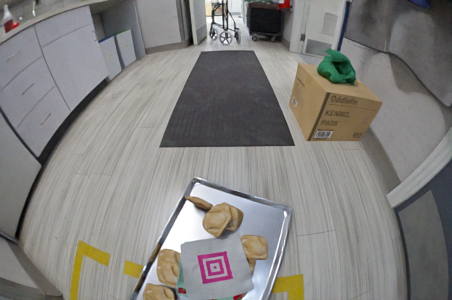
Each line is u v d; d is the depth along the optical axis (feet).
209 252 1.323
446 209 0.463
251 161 2.092
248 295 1.085
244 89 3.288
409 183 1.149
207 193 1.811
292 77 3.803
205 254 1.305
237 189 1.839
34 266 0.726
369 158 2.029
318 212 1.586
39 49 1.275
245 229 1.530
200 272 1.197
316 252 1.296
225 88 3.331
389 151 1.622
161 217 1.615
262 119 2.608
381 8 1.010
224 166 2.053
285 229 1.464
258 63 4.370
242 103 2.934
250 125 2.527
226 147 2.258
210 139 2.348
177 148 2.269
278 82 3.565
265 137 2.348
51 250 1.052
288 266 1.244
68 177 1.904
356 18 1.400
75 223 1.424
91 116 3.045
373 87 1.861
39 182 1.767
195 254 1.303
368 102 1.657
